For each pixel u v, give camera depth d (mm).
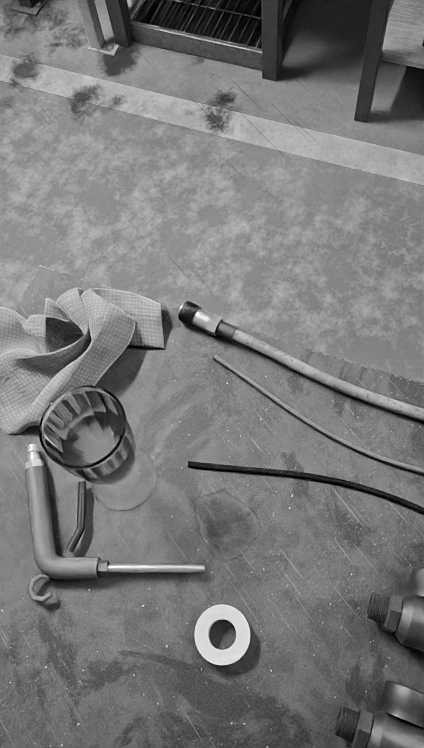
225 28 2100
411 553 680
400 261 1796
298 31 2165
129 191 1961
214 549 696
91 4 2059
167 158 1999
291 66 2107
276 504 710
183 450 742
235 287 1804
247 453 735
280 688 640
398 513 697
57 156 2034
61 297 790
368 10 2178
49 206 1960
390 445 727
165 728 634
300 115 2026
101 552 704
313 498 710
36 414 741
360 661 644
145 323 792
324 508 705
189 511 714
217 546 697
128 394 775
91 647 668
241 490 719
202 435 748
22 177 2011
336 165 1941
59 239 1911
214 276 1823
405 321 1723
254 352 784
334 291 1775
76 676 658
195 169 1975
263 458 731
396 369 1672
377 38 1730
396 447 725
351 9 2186
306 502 709
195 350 791
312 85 2069
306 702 634
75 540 697
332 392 756
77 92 2132
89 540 710
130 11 2261
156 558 697
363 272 1791
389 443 728
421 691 630
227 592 678
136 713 641
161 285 1824
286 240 1851
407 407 729
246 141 2002
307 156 1962
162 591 684
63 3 2302
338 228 1854
